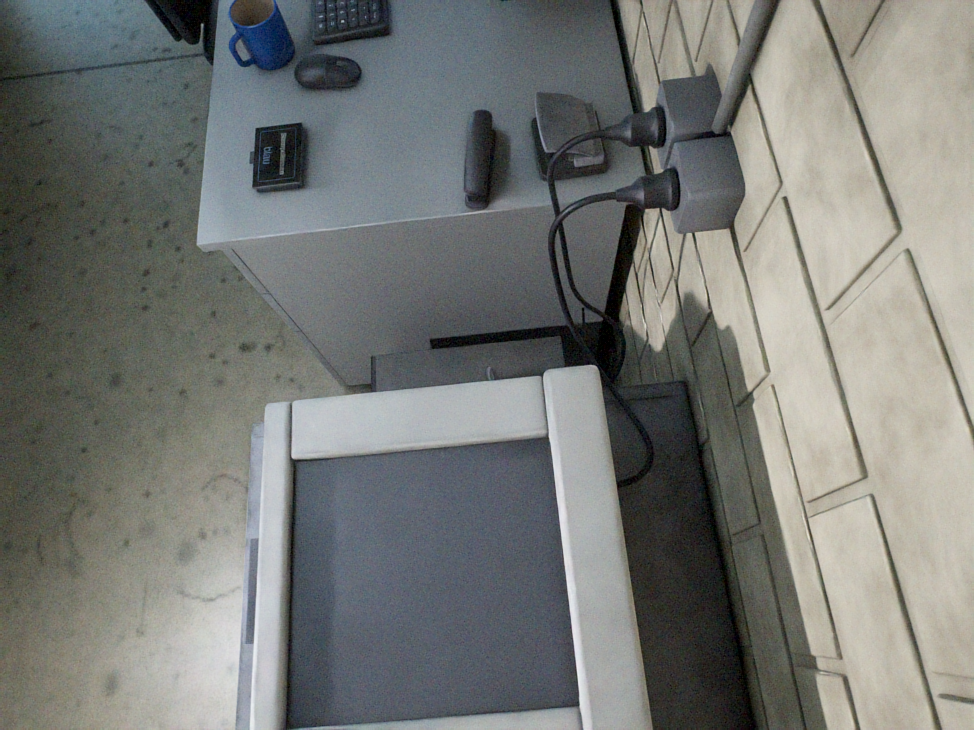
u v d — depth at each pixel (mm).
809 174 501
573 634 596
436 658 622
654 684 796
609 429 913
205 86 2154
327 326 1366
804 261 533
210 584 1580
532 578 641
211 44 1591
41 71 2239
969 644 370
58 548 1643
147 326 1849
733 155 648
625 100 1064
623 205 1040
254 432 955
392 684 617
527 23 1141
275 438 700
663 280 1014
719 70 675
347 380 1666
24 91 2212
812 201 501
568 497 633
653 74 945
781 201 556
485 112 1006
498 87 1095
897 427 420
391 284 1221
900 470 422
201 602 1567
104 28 2288
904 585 437
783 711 677
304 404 711
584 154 974
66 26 2307
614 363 1642
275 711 606
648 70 971
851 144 437
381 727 594
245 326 1824
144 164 2058
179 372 1789
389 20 1170
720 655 801
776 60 537
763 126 584
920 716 425
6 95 2212
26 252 1974
